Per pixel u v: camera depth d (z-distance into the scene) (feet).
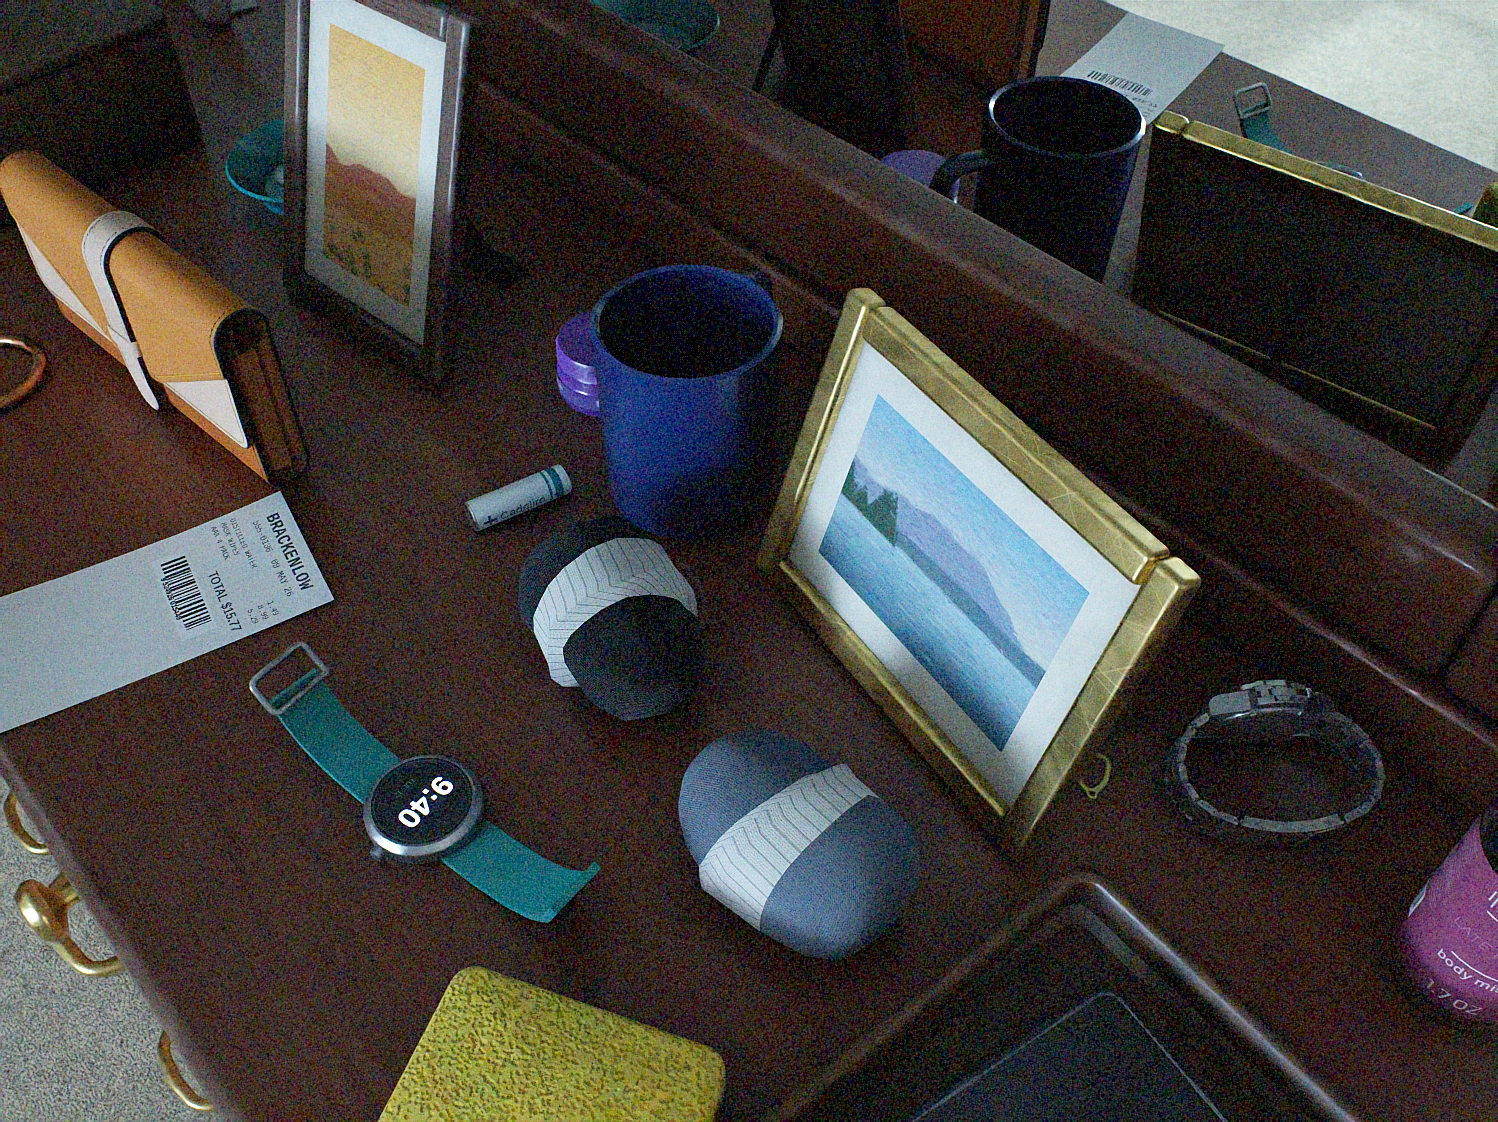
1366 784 1.667
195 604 1.904
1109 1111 1.363
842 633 1.817
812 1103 1.368
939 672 1.694
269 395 1.955
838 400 1.744
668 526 1.975
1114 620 1.452
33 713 1.771
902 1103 1.425
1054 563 1.505
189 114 2.681
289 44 2.137
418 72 1.996
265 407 1.961
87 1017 4.353
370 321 2.260
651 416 1.816
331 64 2.114
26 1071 4.229
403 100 2.038
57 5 2.571
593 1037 1.380
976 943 1.477
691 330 2.009
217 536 1.989
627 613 1.691
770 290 2.040
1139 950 1.519
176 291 1.867
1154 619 1.387
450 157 1.992
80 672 1.819
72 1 2.583
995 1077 1.386
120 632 1.868
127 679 1.813
